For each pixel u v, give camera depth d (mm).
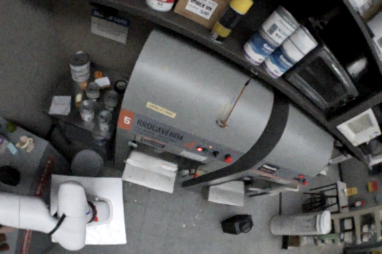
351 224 1311
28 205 304
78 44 1068
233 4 439
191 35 551
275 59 596
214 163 977
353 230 1366
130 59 1174
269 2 663
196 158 951
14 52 616
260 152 951
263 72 632
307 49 496
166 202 1800
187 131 767
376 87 534
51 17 810
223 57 728
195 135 782
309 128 897
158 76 629
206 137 792
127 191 1673
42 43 862
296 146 881
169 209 1777
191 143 824
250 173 1055
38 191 747
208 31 586
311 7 494
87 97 1096
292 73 647
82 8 799
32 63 845
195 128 754
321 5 438
